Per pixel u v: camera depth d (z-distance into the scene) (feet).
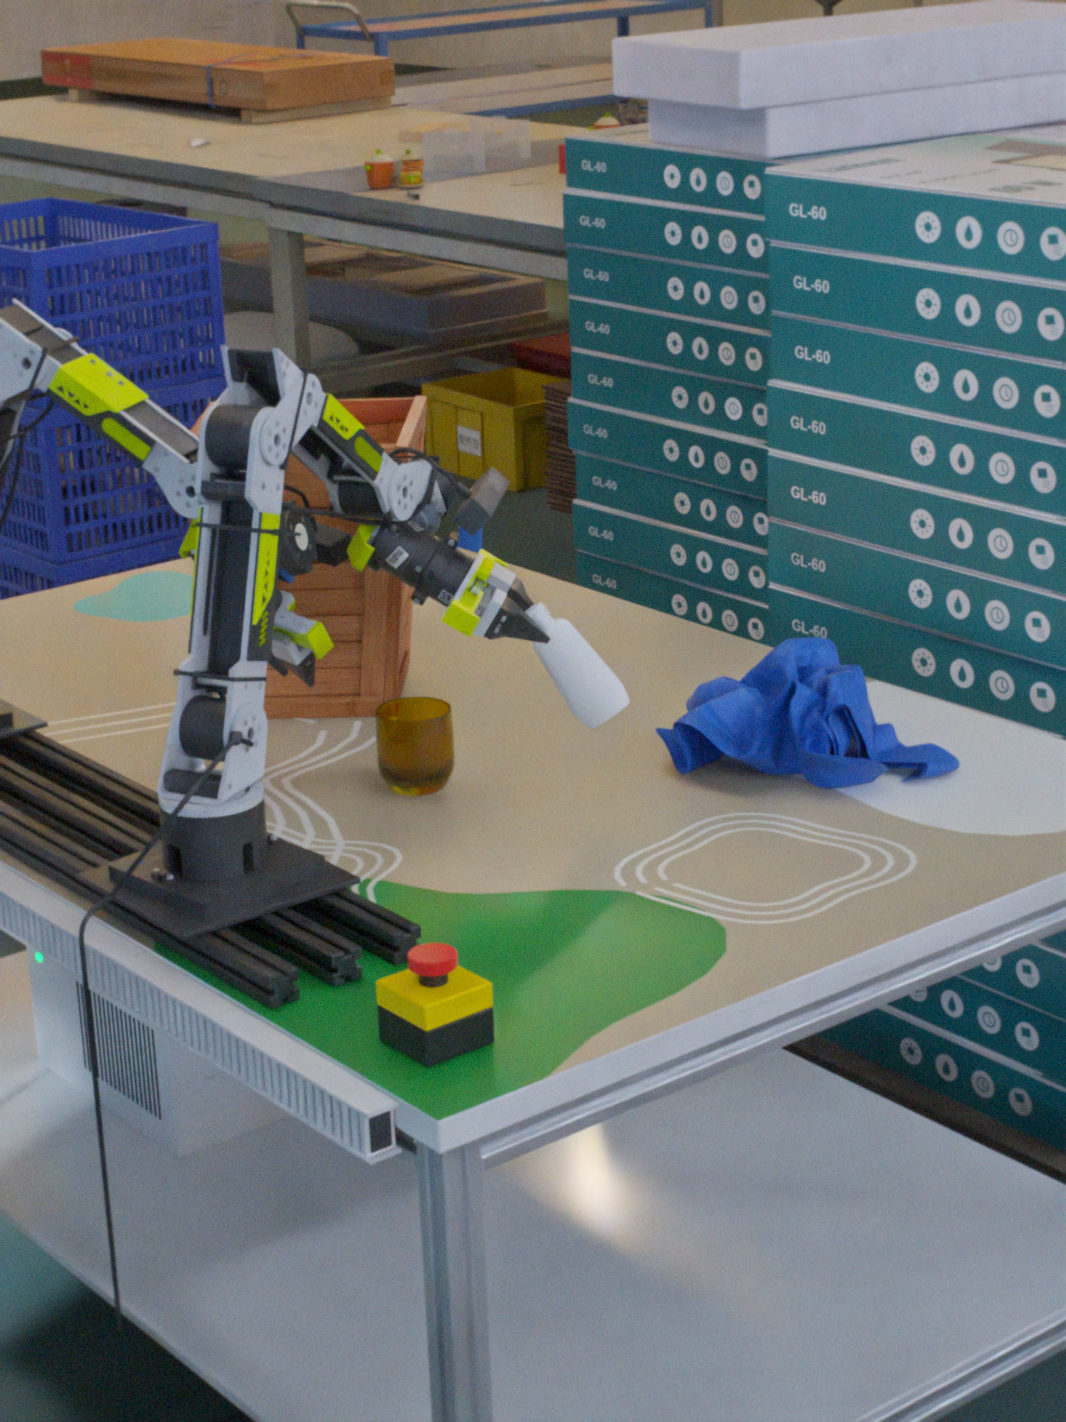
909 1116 9.830
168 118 27.598
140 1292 8.860
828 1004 7.523
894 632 10.284
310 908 7.804
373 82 27.433
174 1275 8.955
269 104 26.712
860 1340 8.433
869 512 10.210
